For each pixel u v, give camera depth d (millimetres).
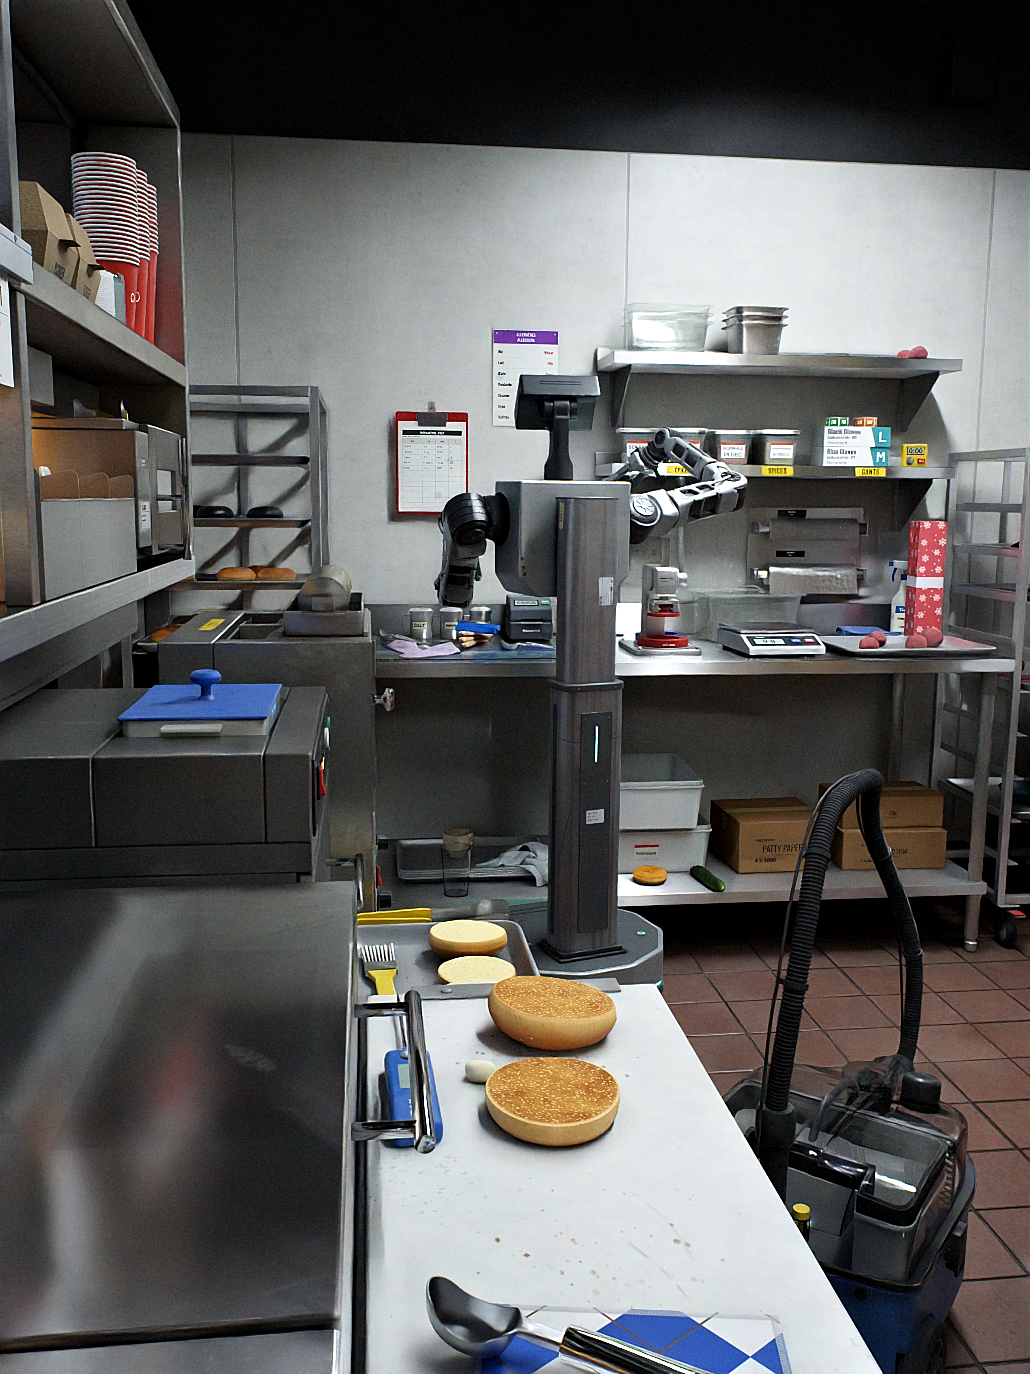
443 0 3672
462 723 4026
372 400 3829
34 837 1154
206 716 1256
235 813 1174
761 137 3851
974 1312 2036
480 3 3686
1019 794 3816
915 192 3938
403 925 1608
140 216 1763
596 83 3764
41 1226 530
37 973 808
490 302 3827
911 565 3880
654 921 3904
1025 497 3499
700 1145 798
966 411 4073
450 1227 706
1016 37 3901
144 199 1773
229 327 3742
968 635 3892
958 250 3985
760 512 4031
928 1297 1769
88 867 1165
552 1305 639
